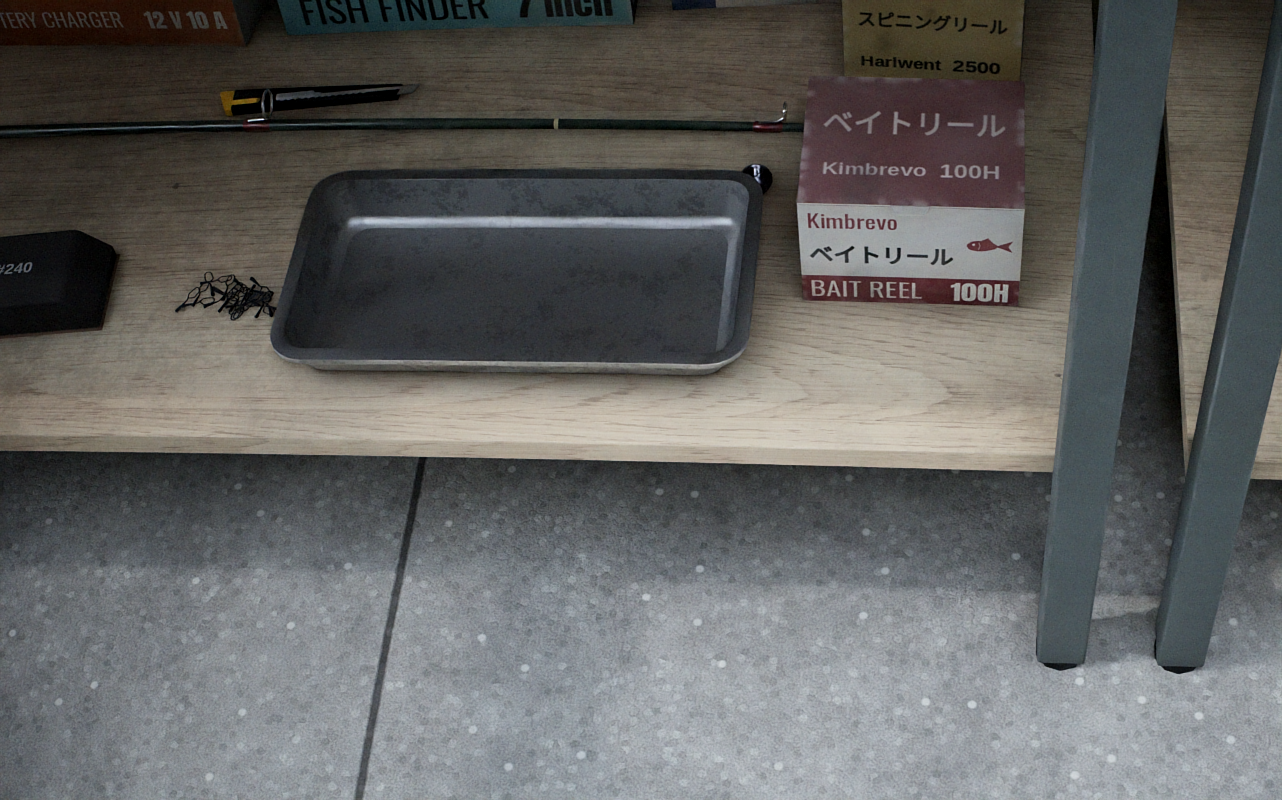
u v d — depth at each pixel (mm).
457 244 1277
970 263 1215
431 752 1308
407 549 1394
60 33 1389
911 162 1193
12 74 1385
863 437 1195
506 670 1341
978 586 1375
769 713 1323
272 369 1228
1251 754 1305
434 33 1392
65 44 1399
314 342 1233
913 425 1200
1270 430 1197
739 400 1210
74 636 1356
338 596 1373
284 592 1375
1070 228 1284
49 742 1311
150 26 1378
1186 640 1301
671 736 1315
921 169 1189
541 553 1391
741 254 1235
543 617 1364
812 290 1243
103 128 1331
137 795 1290
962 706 1326
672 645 1351
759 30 1387
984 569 1382
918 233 1194
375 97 1350
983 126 1209
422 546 1395
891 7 1287
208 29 1377
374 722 1320
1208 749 1307
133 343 1242
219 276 1271
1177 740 1311
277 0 1366
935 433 1196
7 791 1290
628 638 1354
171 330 1247
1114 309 1023
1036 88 1354
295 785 1295
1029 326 1240
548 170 1268
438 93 1358
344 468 1432
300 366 1229
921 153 1197
